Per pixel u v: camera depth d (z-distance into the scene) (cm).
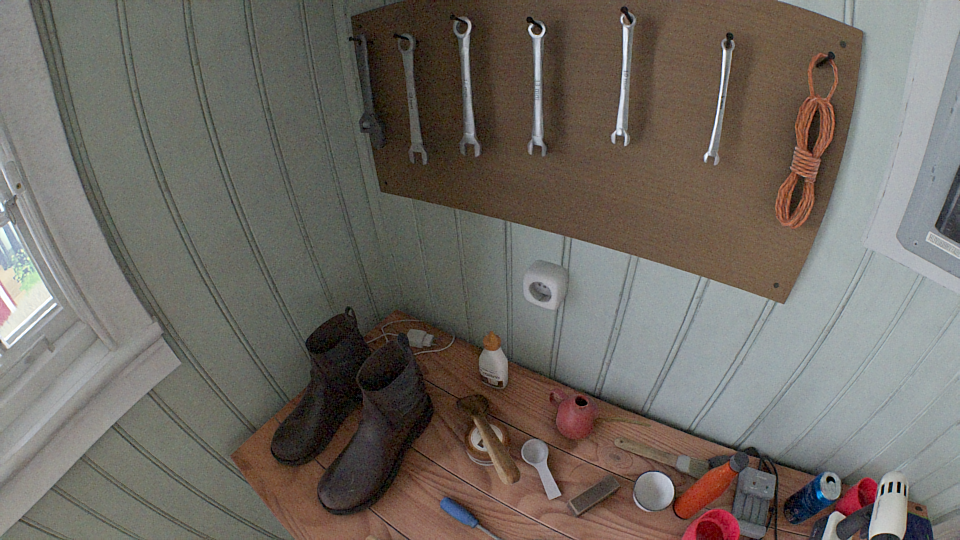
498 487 53.5
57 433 23.9
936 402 21.6
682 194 37.9
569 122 41.2
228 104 43.1
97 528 28.0
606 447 57.6
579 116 40.0
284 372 69.3
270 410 67.8
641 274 49.1
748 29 23.0
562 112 40.9
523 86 41.6
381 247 84.4
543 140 41.8
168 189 39.6
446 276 75.9
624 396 65.1
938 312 19.5
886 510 18.4
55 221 22.7
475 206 58.1
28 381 22.9
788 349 39.5
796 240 31.4
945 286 17.3
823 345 35.3
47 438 21.2
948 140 11.0
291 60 49.2
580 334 63.0
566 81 38.2
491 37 39.6
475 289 72.8
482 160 52.1
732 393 49.4
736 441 54.2
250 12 38.7
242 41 40.1
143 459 40.5
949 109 9.9
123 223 34.0
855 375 32.9
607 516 47.3
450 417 65.4
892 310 25.5
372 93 56.2
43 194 20.0
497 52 40.5
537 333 69.5
